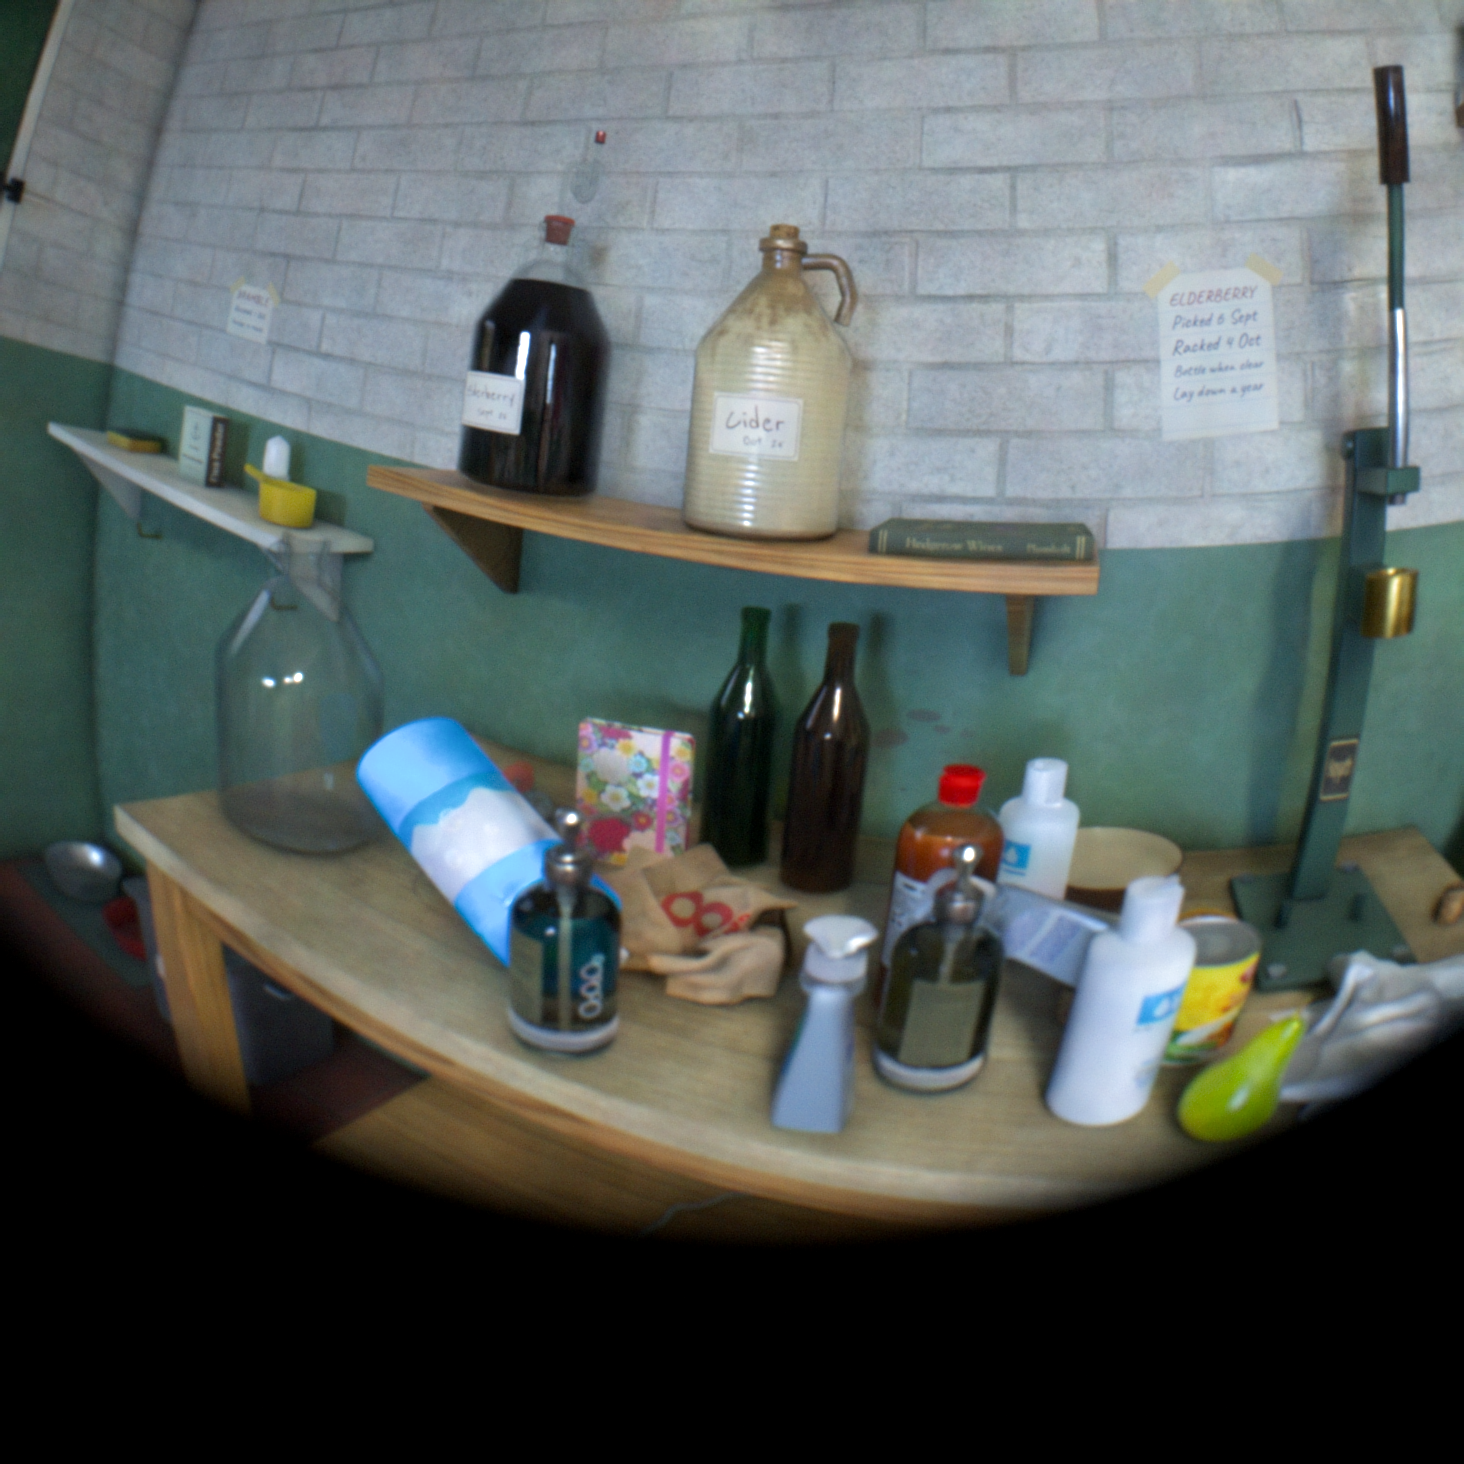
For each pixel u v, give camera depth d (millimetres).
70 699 1076
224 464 1222
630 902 505
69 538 1207
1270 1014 313
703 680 888
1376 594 508
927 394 947
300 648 1051
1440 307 780
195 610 1134
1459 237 797
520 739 912
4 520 1077
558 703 921
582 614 962
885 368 974
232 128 1499
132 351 1395
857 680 840
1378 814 572
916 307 990
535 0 1344
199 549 1176
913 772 775
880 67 1117
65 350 1300
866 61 1126
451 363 1154
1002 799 732
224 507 1007
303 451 1180
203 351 1326
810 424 813
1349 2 941
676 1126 261
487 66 1327
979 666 807
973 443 910
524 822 499
